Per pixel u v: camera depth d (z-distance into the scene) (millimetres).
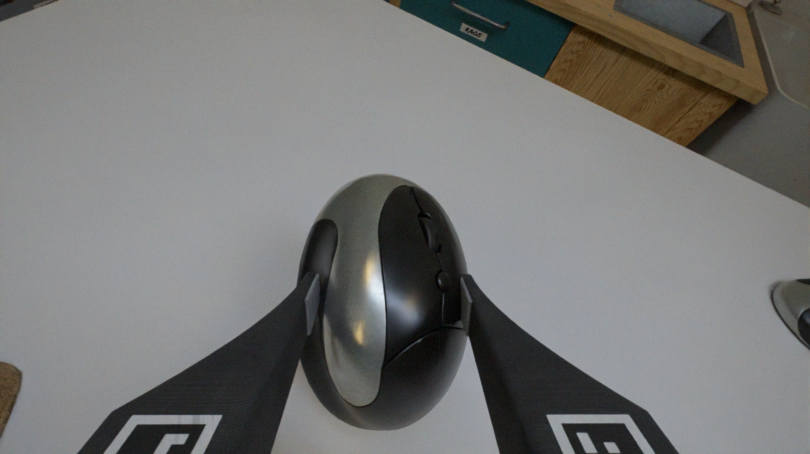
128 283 261
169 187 308
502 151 421
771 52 1134
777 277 406
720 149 944
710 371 324
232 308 267
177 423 78
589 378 95
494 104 465
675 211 429
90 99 339
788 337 363
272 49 431
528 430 80
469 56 512
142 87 359
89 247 269
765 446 297
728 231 430
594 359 306
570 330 316
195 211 302
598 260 364
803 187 919
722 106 872
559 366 98
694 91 878
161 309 257
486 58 518
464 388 272
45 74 343
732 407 310
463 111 444
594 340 316
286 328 111
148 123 338
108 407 222
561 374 95
